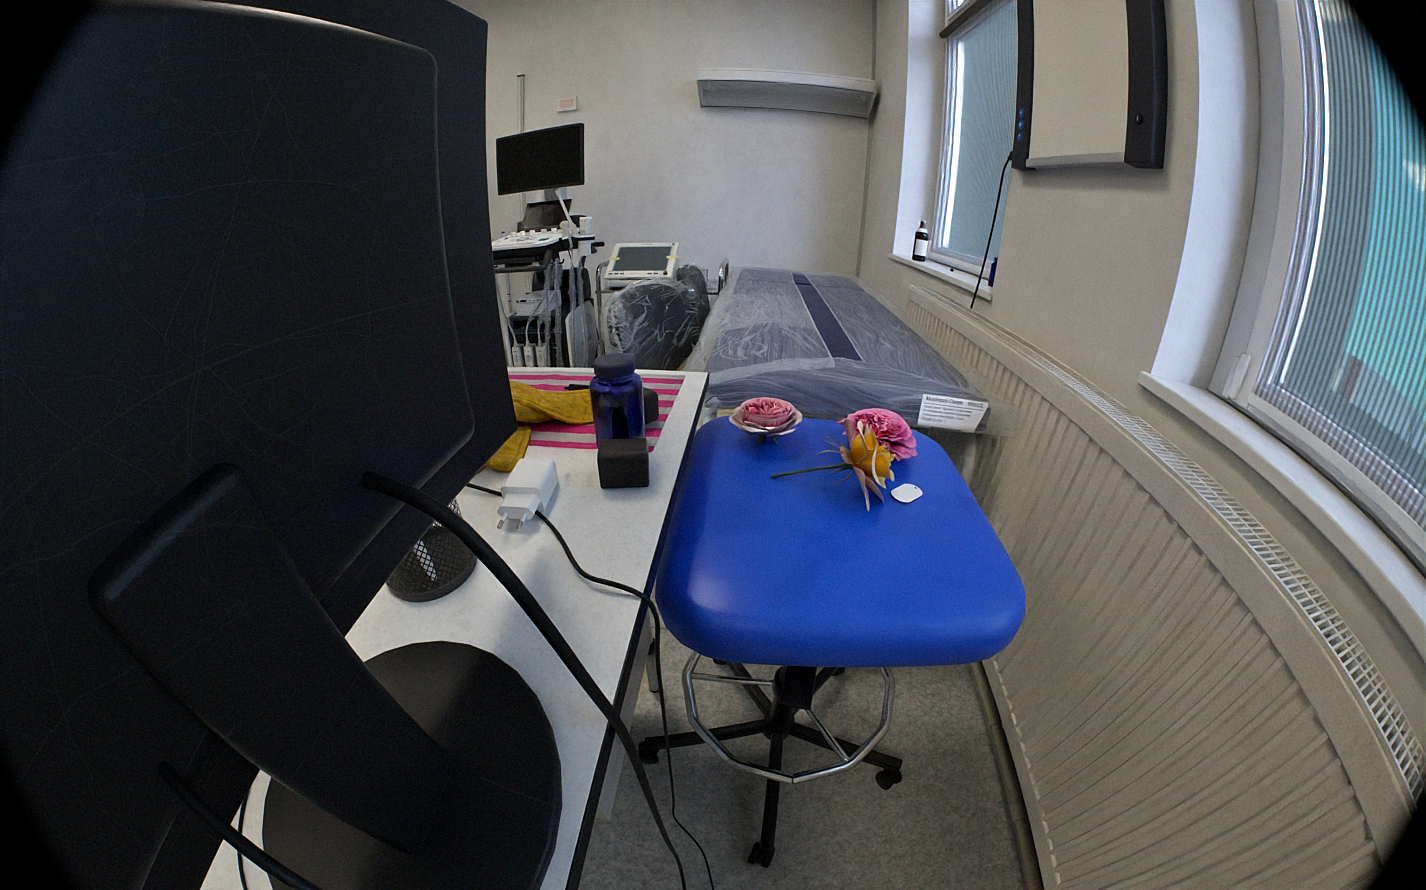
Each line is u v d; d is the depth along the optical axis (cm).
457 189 20.1
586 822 17.1
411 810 13.1
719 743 66.8
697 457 60.9
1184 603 34.5
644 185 257.8
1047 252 81.3
